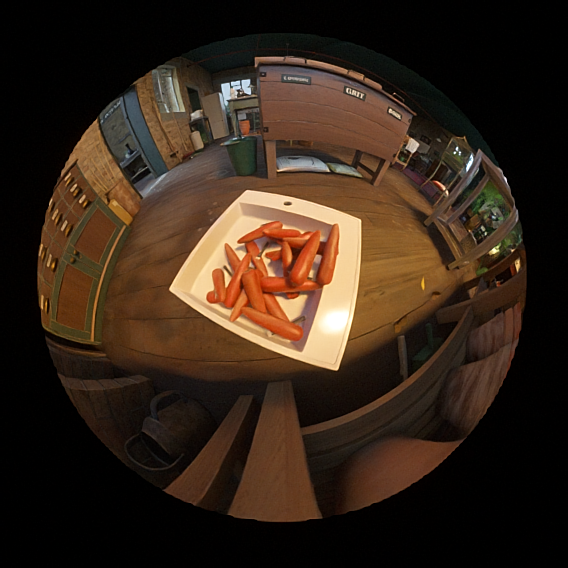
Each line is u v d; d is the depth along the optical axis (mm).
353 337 340
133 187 668
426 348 271
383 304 379
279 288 286
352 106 234
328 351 232
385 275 427
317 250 306
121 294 380
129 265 452
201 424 167
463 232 815
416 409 78
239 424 140
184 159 1486
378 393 249
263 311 292
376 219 568
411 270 439
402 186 931
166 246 490
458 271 449
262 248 421
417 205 761
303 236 353
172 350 307
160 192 825
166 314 358
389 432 70
